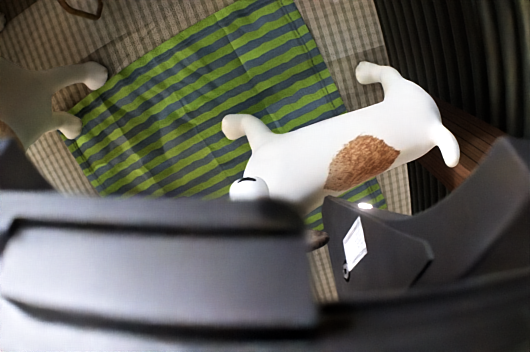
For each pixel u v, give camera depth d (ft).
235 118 0.738
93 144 0.771
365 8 0.674
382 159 0.534
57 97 0.706
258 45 0.699
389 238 0.255
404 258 0.226
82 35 0.649
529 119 0.831
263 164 0.571
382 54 0.726
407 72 1.757
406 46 1.608
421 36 1.395
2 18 0.570
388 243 0.257
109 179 0.815
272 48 0.703
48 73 0.537
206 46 0.692
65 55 0.663
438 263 0.183
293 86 0.748
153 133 0.767
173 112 0.749
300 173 0.529
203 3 0.650
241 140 0.798
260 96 0.752
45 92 0.516
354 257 0.342
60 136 0.754
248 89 0.740
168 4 0.643
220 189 0.852
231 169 0.829
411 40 1.511
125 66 0.696
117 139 0.769
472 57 1.050
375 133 0.533
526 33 0.697
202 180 0.837
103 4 0.623
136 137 0.768
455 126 1.164
